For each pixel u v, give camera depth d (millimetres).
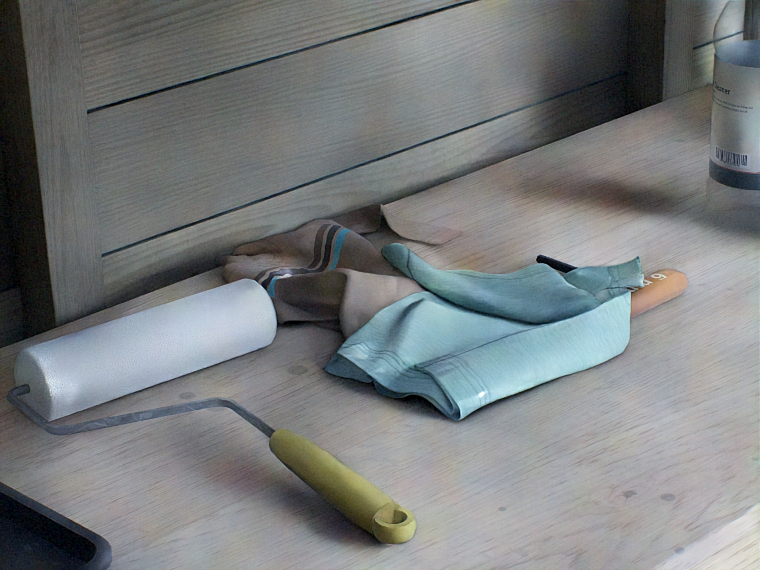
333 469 1053
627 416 1158
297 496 1079
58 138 1331
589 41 1798
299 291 1319
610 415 1160
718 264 1375
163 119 1455
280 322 1295
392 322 1252
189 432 1156
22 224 1368
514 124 1755
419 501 1069
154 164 1461
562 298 1271
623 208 1486
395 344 1212
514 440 1133
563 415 1162
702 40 1928
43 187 1334
